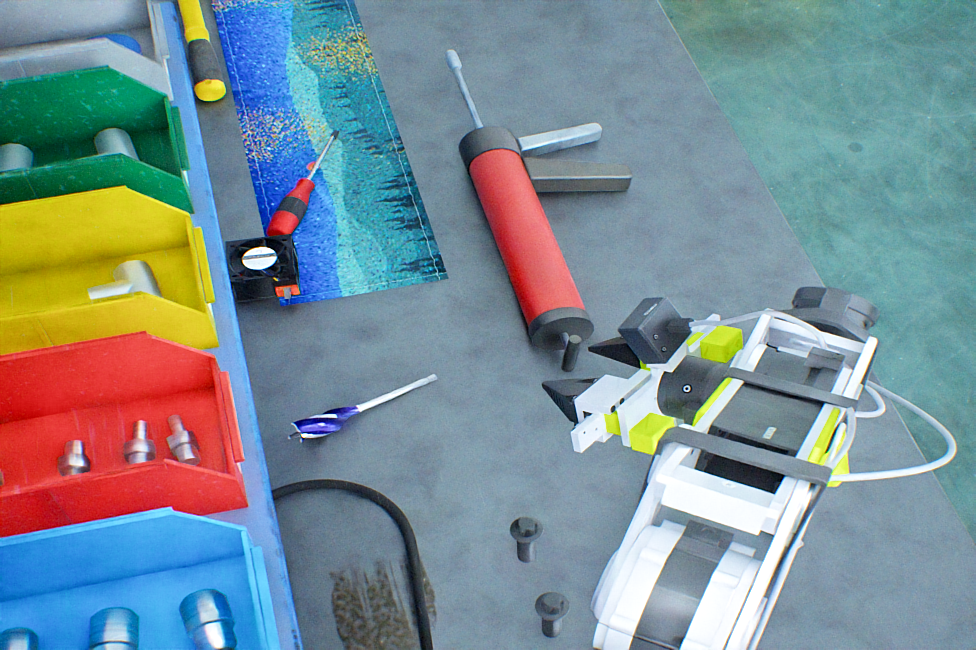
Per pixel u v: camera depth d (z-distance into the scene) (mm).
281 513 1190
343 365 1297
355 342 1315
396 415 1257
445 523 1181
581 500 1193
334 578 1147
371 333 1322
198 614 726
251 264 1332
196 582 765
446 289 1357
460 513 1187
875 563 1147
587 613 1122
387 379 1285
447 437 1240
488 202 1376
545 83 1560
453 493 1200
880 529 1168
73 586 762
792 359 893
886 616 1115
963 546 1156
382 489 1205
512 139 1433
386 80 1569
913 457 1216
